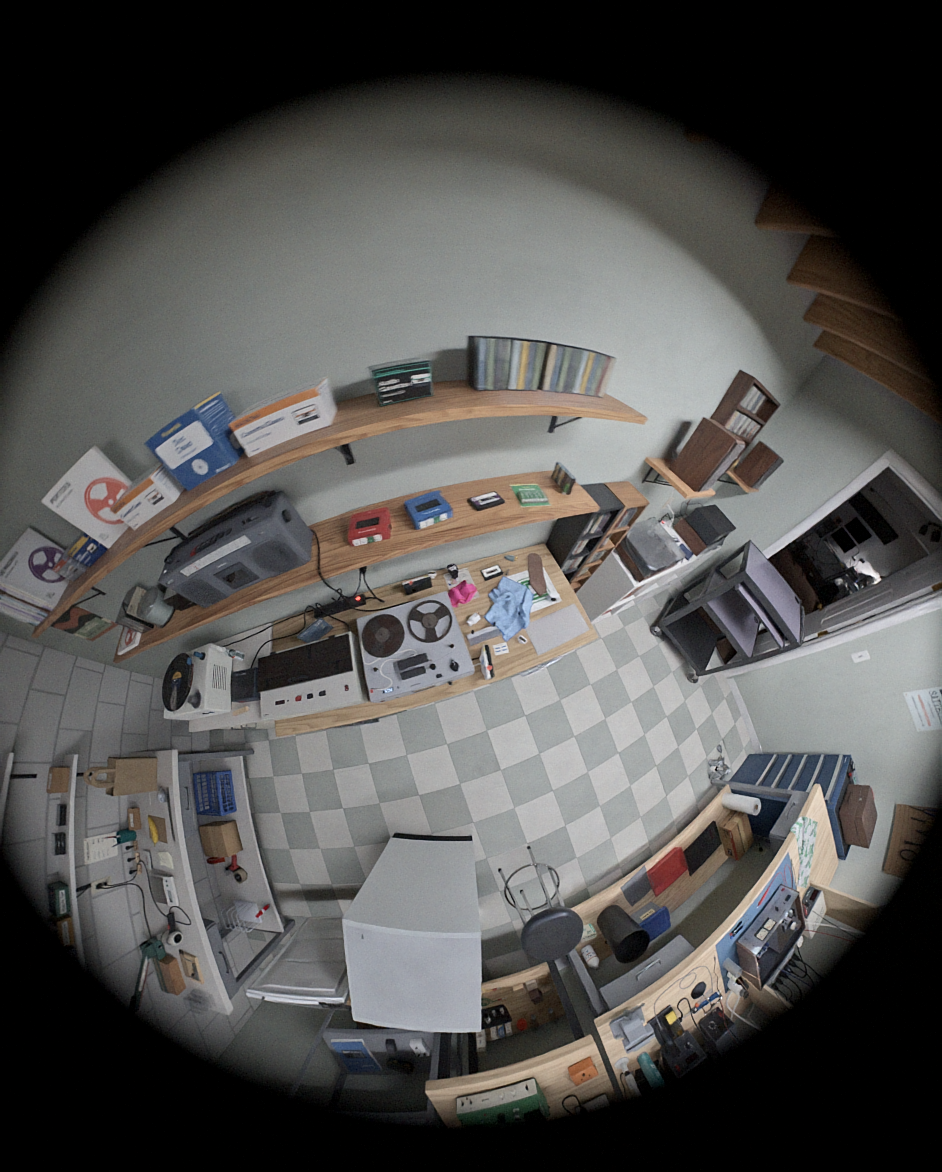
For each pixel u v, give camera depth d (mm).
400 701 837
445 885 633
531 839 1075
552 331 343
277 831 1010
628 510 879
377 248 150
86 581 181
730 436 446
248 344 206
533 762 1341
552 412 353
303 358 279
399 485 659
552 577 1095
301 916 677
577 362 334
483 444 616
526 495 669
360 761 1343
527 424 583
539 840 1067
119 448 177
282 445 292
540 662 903
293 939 418
